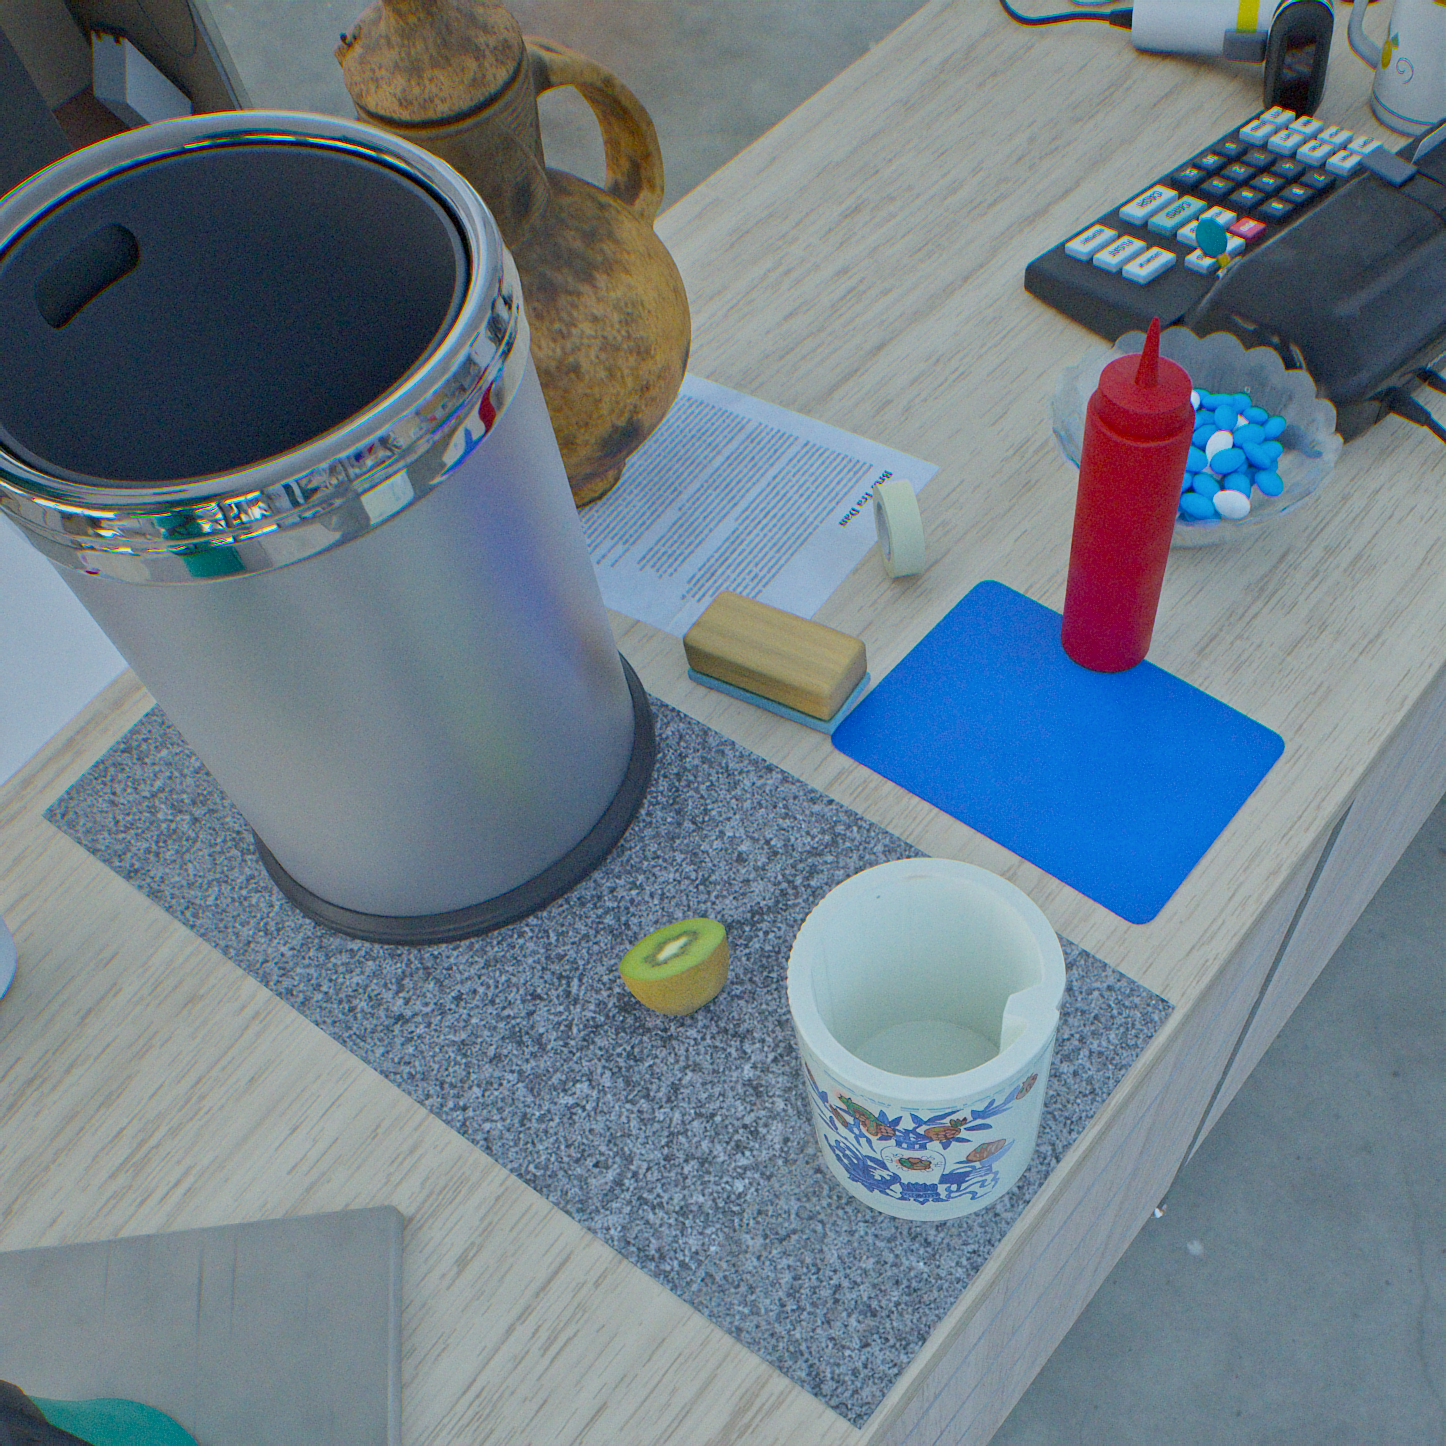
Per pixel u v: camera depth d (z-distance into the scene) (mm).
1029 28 950
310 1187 648
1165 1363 1599
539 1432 612
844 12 2456
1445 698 1017
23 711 1119
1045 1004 518
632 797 701
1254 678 744
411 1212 644
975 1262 635
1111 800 715
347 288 527
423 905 663
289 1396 602
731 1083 662
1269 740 729
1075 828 709
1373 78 934
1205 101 923
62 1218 643
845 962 570
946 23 952
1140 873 701
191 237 496
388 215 489
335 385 571
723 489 790
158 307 508
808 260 862
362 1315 614
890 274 857
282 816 594
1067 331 838
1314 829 712
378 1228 627
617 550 774
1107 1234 1204
